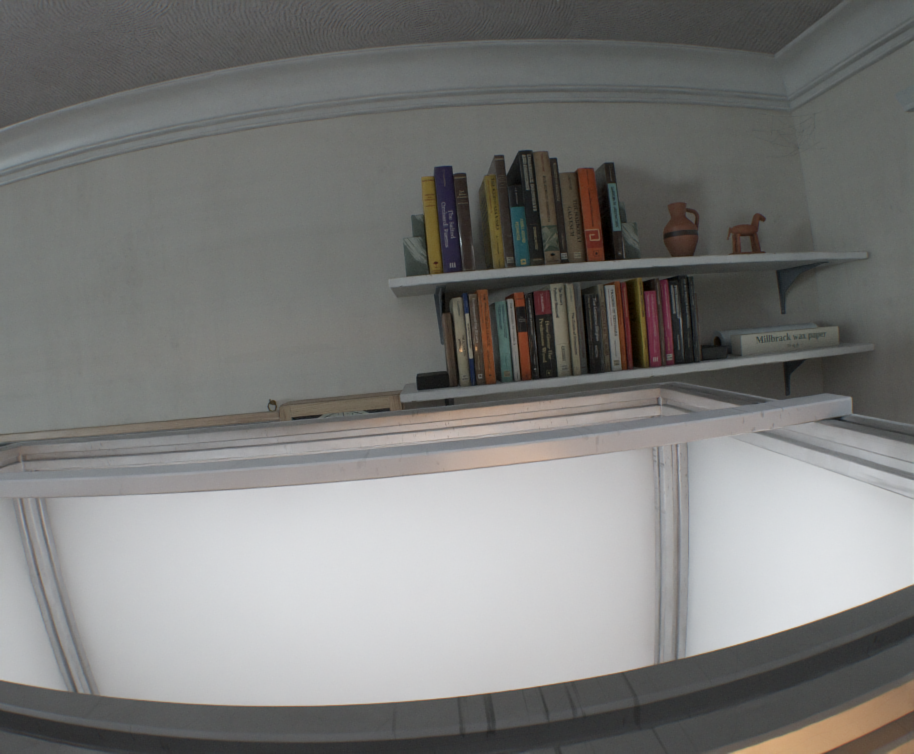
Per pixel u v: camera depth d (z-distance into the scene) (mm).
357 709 127
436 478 760
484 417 728
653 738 104
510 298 1179
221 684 762
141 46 982
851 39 1029
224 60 1130
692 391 650
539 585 778
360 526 759
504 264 1129
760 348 1213
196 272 1317
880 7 884
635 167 1371
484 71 1291
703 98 1360
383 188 1335
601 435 383
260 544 753
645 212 1379
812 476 455
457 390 1114
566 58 1276
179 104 1238
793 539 487
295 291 1336
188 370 1329
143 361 1319
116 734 112
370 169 1330
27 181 1265
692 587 735
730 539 621
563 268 1114
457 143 1340
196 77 1164
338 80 1265
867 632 122
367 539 760
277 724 120
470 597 773
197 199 1306
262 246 1324
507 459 380
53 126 1187
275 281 1331
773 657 123
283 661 765
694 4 1038
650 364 1148
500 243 1123
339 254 1338
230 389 1339
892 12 868
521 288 1370
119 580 745
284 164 1316
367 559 762
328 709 127
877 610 130
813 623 134
